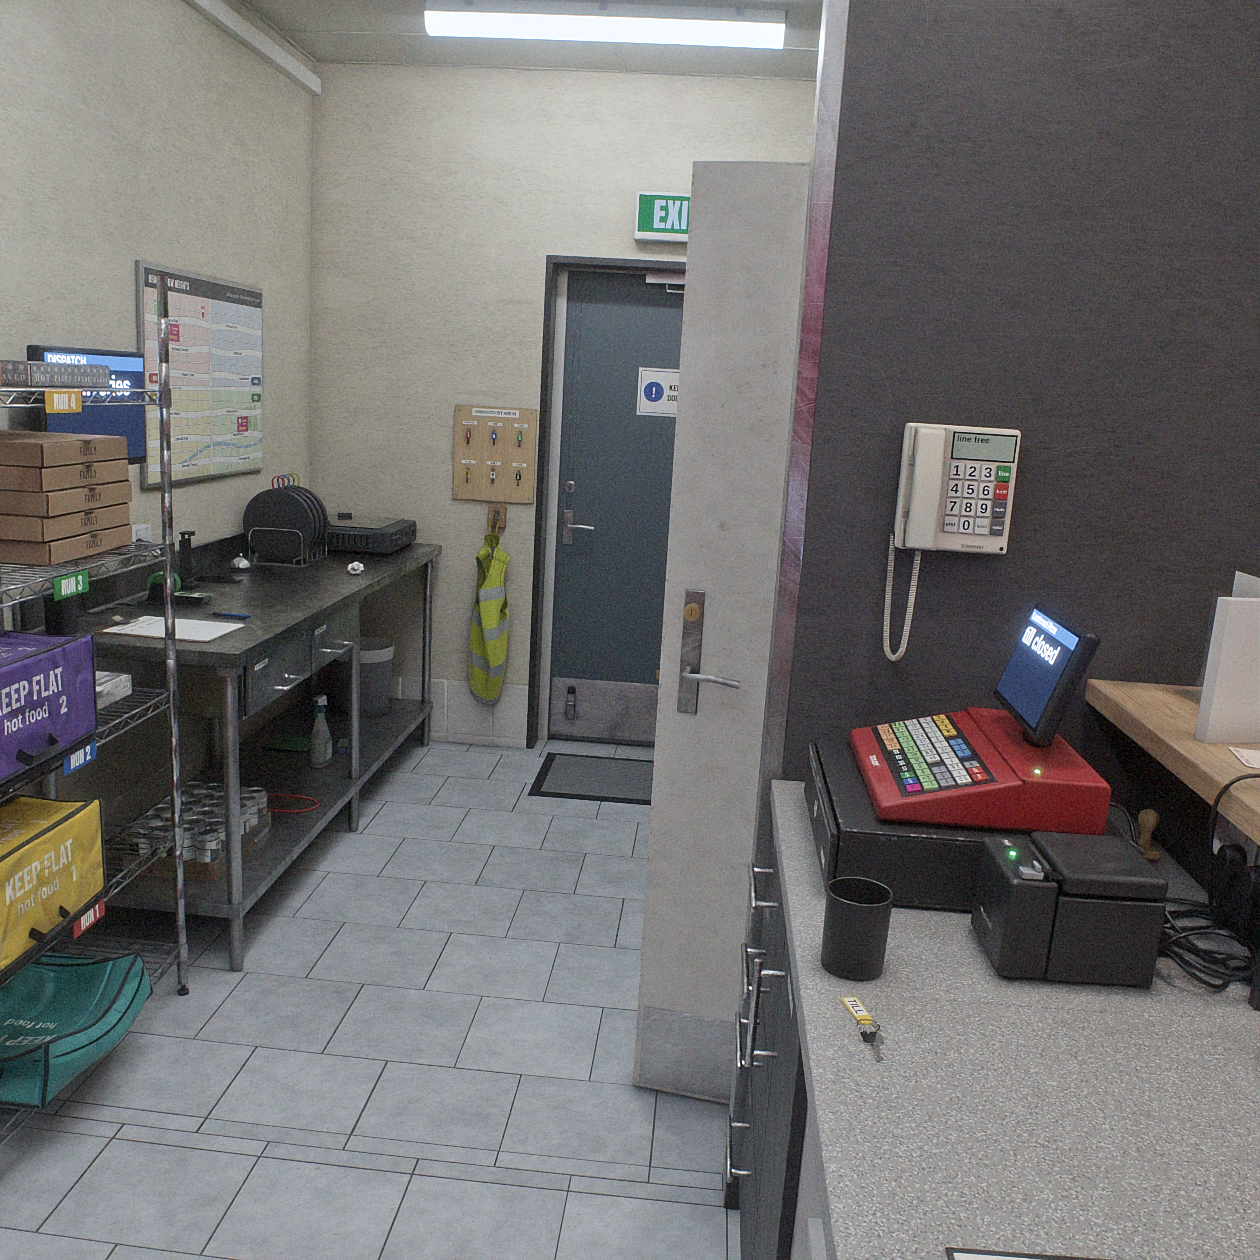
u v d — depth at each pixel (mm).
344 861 3720
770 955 1824
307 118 4473
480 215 4551
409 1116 2440
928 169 1796
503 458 4735
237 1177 2212
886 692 1979
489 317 4632
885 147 1795
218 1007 2814
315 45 4246
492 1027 2806
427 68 4447
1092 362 1838
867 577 1940
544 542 4910
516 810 4265
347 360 4713
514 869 3742
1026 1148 1031
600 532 4935
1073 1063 1174
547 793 4452
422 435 4754
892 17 1753
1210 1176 1001
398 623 4933
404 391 4722
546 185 4507
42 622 2888
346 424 4769
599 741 5133
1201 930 1420
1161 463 1863
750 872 1861
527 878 3679
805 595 1955
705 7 3590
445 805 4272
